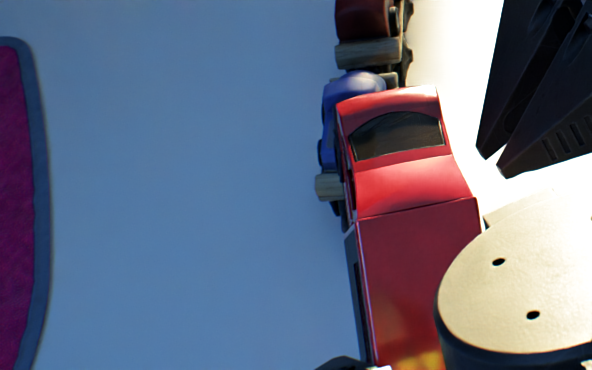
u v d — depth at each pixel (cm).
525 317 31.0
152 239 68.4
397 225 51.3
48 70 76.3
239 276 66.5
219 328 64.8
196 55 76.0
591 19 54.6
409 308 50.9
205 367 63.5
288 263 66.7
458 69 73.7
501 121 56.2
